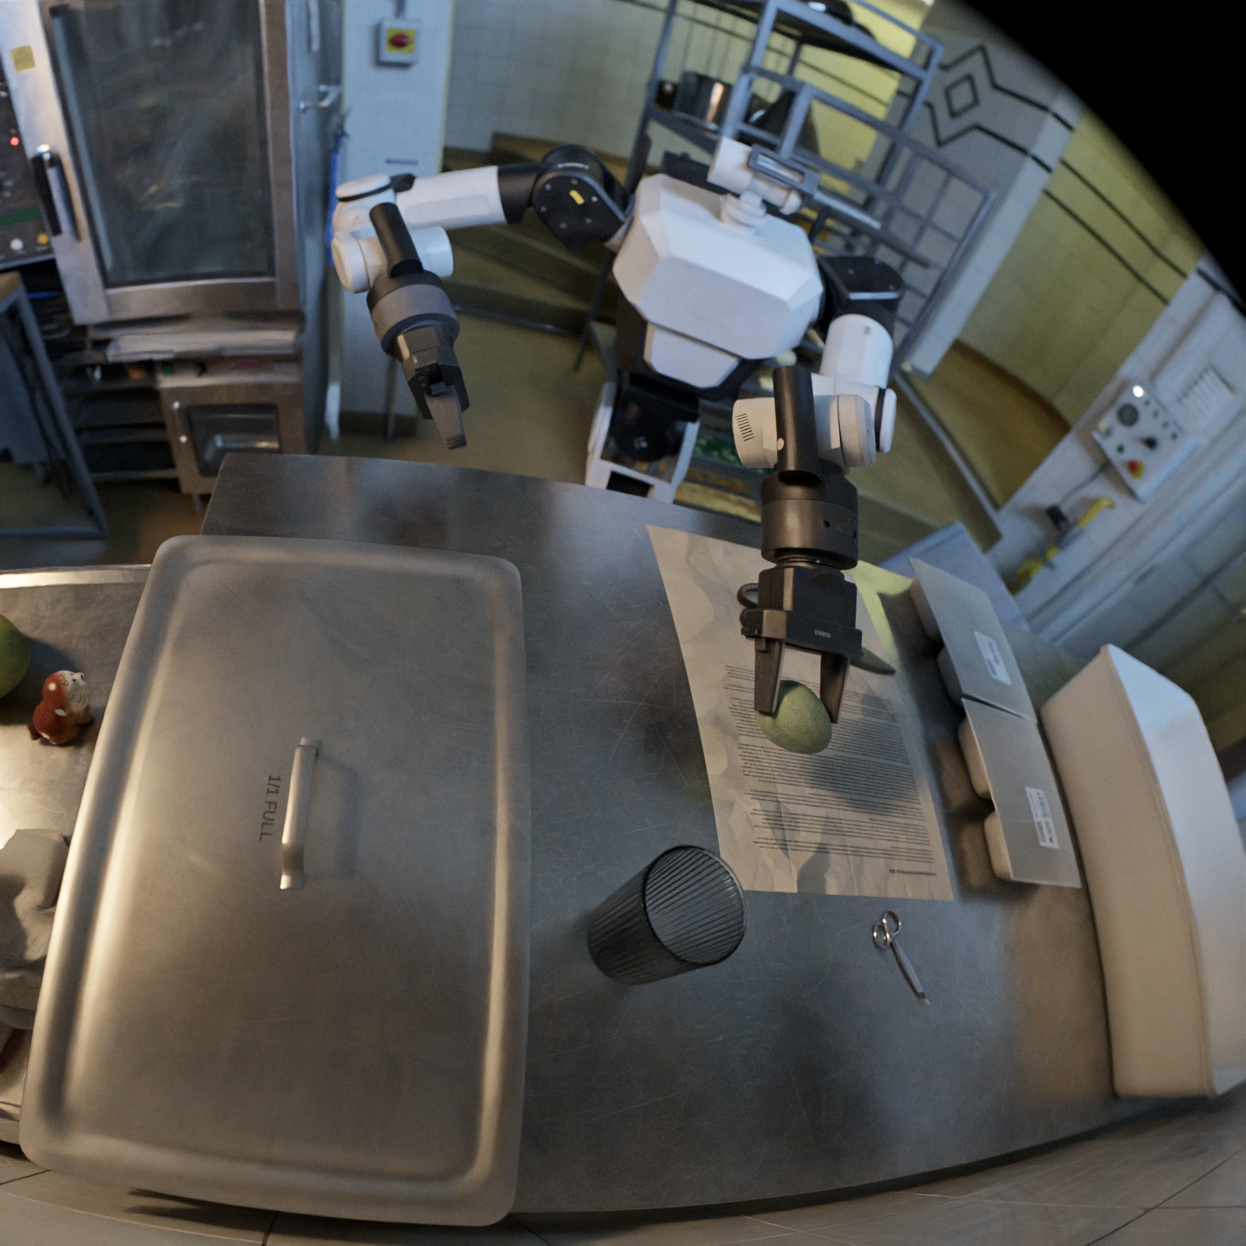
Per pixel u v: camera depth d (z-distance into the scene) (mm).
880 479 1553
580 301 2401
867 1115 428
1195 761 426
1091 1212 206
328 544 530
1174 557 927
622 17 1452
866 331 455
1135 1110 389
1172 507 645
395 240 467
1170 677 1397
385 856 439
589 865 504
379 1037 400
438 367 506
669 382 723
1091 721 472
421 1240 407
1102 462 861
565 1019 465
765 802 523
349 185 580
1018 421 1727
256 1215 446
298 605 509
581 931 487
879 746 546
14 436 1818
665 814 519
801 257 452
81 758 695
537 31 1697
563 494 649
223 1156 378
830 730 447
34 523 2030
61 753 698
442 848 440
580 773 531
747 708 556
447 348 500
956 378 1769
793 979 470
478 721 472
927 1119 421
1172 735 470
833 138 1701
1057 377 1661
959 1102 423
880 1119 426
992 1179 380
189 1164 374
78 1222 350
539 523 631
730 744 542
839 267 450
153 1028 402
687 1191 419
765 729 475
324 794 453
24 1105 382
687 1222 437
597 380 2358
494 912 428
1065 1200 249
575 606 592
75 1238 316
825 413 352
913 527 1551
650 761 535
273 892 431
